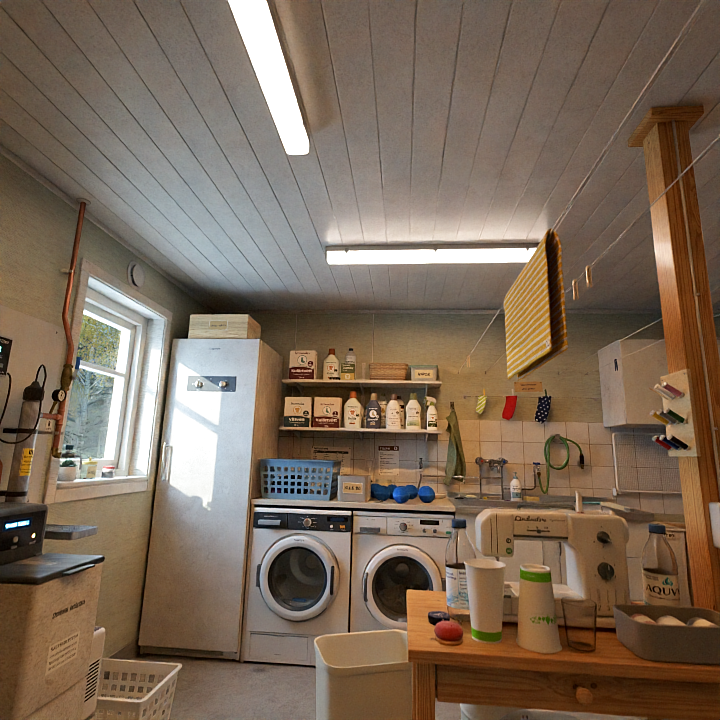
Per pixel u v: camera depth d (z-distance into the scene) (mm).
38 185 1948
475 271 2842
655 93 1436
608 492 3214
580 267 2740
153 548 2779
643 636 1056
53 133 1694
